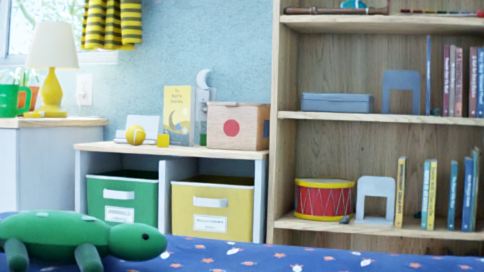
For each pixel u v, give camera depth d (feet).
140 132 6.269
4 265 2.666
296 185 6.135
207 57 6.957
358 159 6.393
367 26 5.784
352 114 5.572
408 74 5.772
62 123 6.354
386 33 6.203
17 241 2.592
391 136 6.278
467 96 5.685
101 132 7.228
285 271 2.793
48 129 6.197
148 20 7.171
